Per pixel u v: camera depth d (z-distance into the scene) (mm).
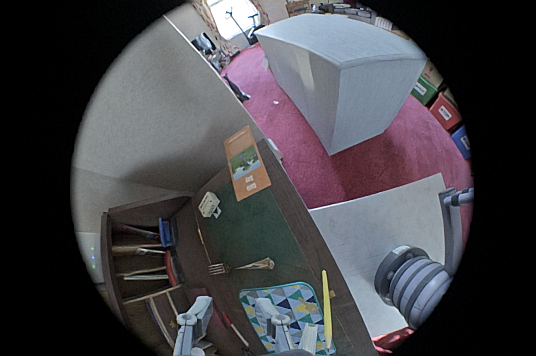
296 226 230
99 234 155
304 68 469
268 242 242
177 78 258
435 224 180
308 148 1017
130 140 305
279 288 208
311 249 210
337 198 855
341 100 395
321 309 169
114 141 246
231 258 267
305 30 355
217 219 304
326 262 194
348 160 870
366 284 245
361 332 116
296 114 1132
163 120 353
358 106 442
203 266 297
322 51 270
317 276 193
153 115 308
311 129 1040
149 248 319
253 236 257
